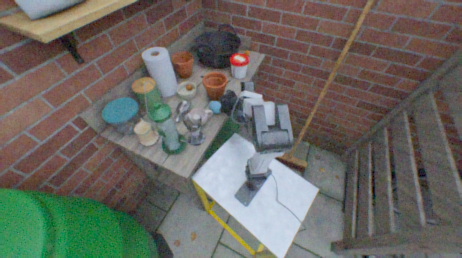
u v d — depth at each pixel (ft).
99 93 2.639
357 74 3.743
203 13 4.234
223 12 4.010
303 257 4.101
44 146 2.237
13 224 1.328
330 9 3.149
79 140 2.615
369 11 2.948
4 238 1.269
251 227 2.209
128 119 2.527
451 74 2.822
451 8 2.550
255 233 2.171
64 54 2.091
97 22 2.286
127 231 2.274
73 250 1.453
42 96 2.043
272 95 5.157
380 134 4.098
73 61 2.198
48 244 1.308
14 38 1.696
